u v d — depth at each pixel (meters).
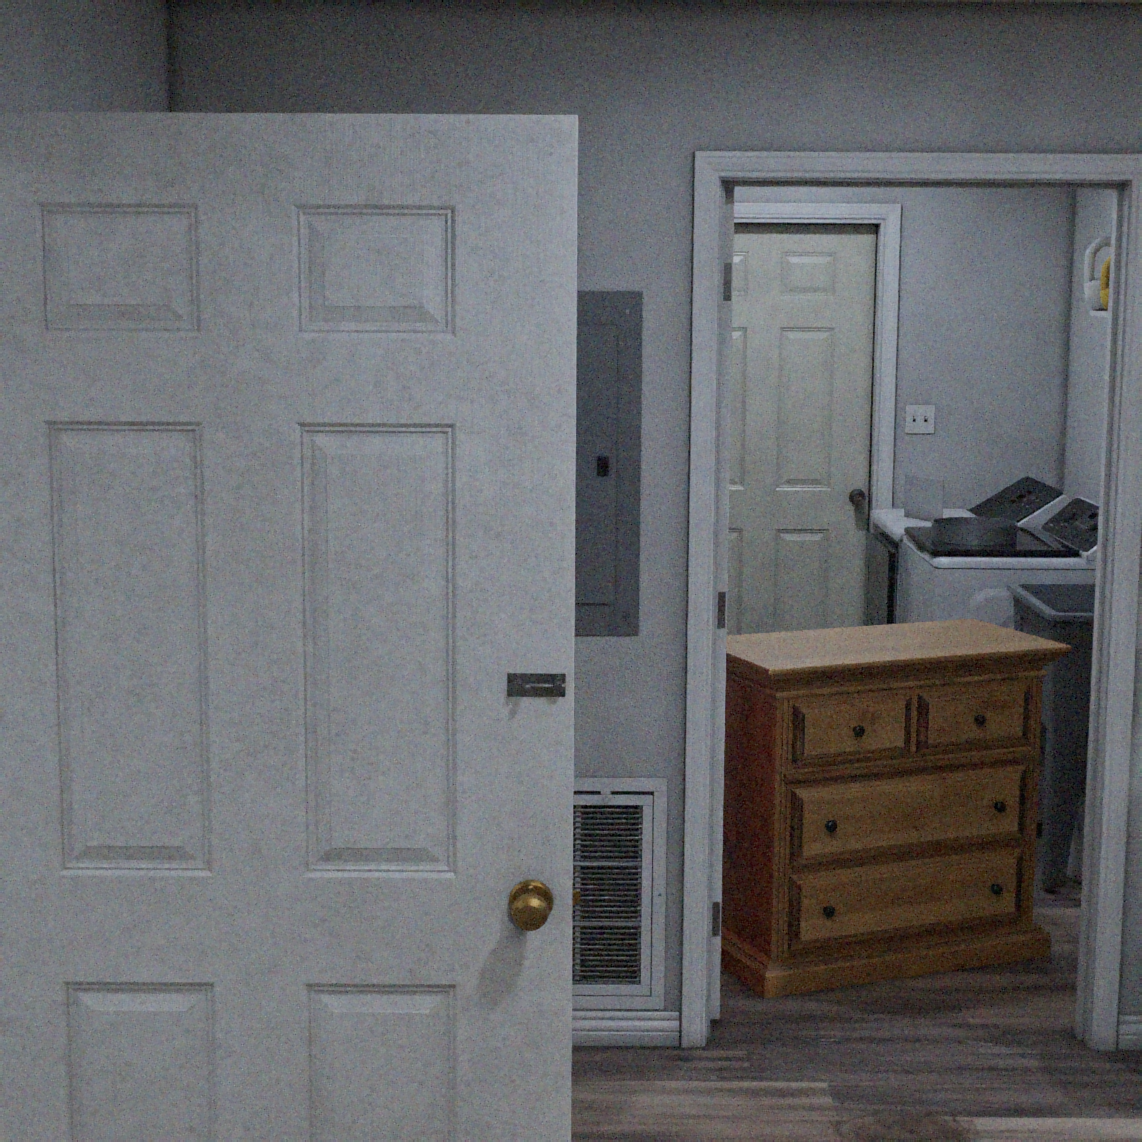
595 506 4.517
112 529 2.761
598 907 4.694
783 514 7.994
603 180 4.417
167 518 2.758
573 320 2.715
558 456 2.743
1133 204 4.410
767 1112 4.334
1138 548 4.517
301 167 2.686
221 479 2.749
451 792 2.818
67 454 2.749
